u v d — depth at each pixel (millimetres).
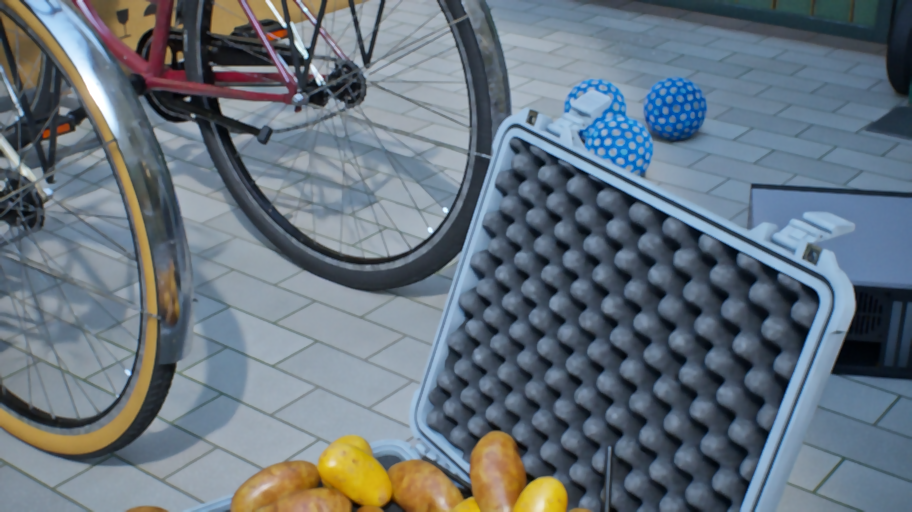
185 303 1547
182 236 1524
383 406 1958
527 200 1462
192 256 2435
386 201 2659
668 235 1276
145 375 1608
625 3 4035
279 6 3797
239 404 1967
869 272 1972
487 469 1373
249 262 2409
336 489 1427
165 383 1615
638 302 1309
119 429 1688
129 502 1749
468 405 1504
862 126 3026
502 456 1380
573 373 1366
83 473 1810
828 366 1157
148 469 1817
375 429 1902
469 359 1525
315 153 2908
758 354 1190
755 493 1163
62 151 2902
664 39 3680
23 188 1576
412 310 2233
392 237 2502
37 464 1831
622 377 1323
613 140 2650
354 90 2213
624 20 3862
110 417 1709
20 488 1780
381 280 2237
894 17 3392
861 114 3100
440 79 3375
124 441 1705
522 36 3722
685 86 2890
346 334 2159
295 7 3850
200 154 2910
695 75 3382
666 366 1278
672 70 3422
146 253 1523
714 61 3489
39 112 2730
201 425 1917
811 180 2735
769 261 1178
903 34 3086
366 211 2615
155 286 1536
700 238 1240
